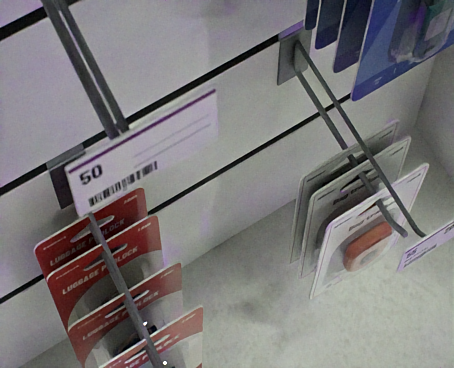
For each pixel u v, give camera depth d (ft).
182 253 2.379
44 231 1.907
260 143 2.166
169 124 0.842
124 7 1.521
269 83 1.980
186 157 2.015
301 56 1.958
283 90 2.038
